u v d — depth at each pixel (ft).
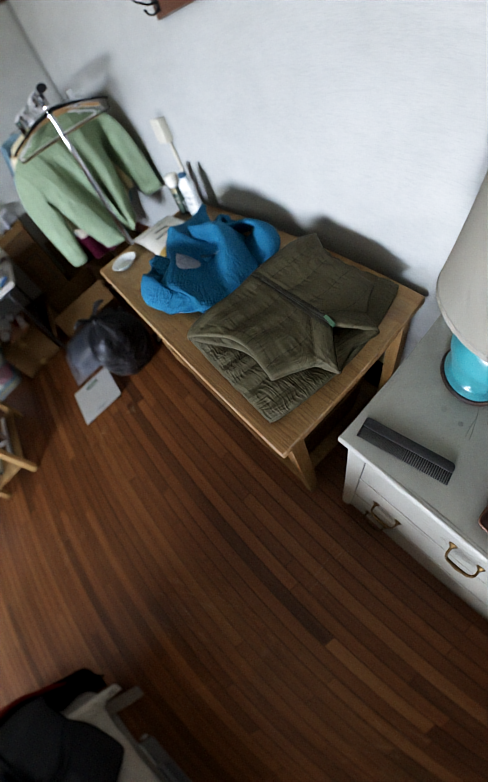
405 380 1.755
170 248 3.077
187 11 1.678
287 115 2.121
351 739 2.245
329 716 2.499
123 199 4.507
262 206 3.445
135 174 4.523
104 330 5.207
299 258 2.476
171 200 5.271
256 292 2.417
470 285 0.968
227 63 2.001
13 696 3.045
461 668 2.394
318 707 2.601
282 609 3.433
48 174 3.455
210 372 2.564
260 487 4.403
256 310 2.337
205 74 2.261
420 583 3.158
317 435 3.610
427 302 2.574
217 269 2.987
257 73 1.925
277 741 2.414
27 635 3.730
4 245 5.670
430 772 1.669
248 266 2.950
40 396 6.698
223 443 4.915
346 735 2.294
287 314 2.241
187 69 2.331
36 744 1.247
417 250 2.253
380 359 3.932
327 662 2.922
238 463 4.680
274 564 3.782
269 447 4.215
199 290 2.865
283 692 2.808
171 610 3.702
